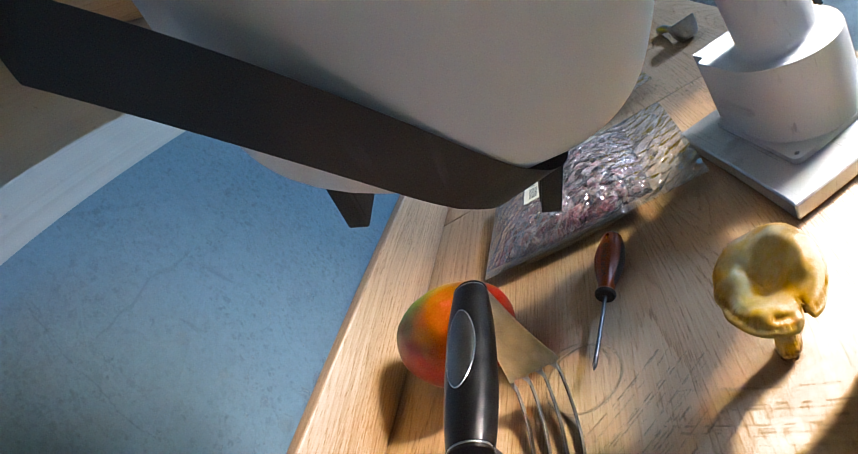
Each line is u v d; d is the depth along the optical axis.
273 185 0.481
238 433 0.313
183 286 0.335
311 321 0.435
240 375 0.341
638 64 0.056
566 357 0.347
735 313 0.183
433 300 0.378
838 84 0.255
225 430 0.305
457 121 0.051
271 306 0.402
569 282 0.416
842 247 0.230
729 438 0.208
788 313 0.163
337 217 0.550
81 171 0.296
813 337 0.209
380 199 0.654
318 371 0.410
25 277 0.231
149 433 0.257
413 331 0.375
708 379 0.245
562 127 0.056
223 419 0.309
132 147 0.347
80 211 0.284
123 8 0.357
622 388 0.287
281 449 0.336
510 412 0.341
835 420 0.168
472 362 0.226
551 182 0.082
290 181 0.508
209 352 0.327
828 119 0.271
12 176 0.245
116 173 0.324
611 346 0.323
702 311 0.286
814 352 0.203
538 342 0.312
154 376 0.281
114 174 0.322
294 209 0.492
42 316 0.231
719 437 0.213
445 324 0.355
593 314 0.362
